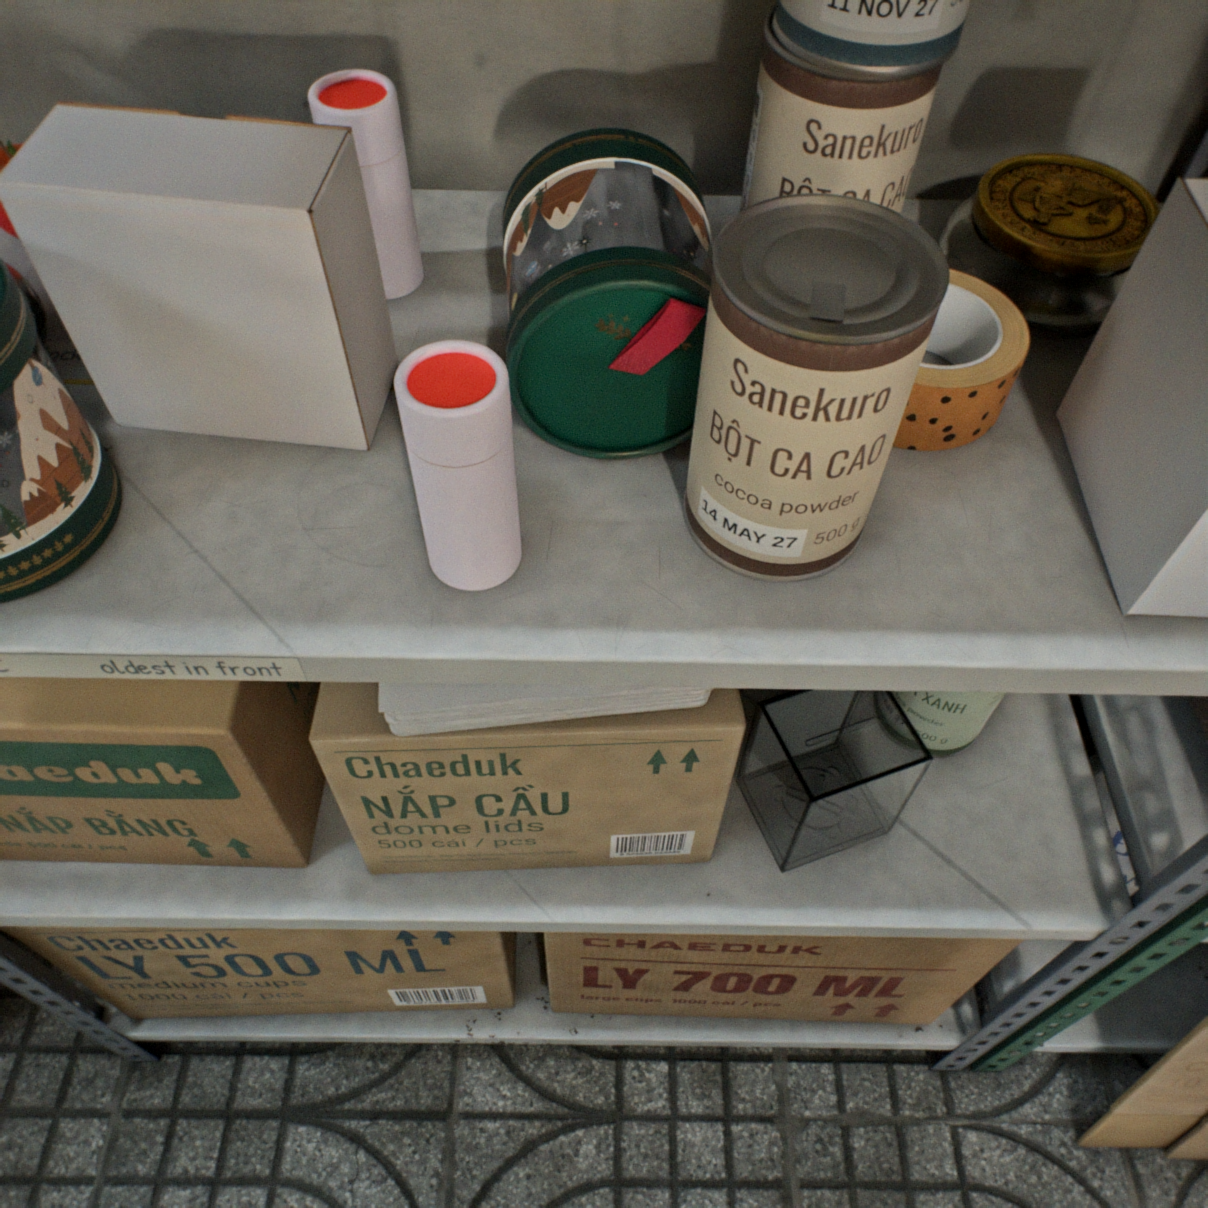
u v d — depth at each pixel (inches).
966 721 34.62
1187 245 19.21
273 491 22.73
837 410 17.54
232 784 28.69
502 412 17.86
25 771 28.18
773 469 18.88
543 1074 49.29
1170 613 20.91
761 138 23.54
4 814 30.56
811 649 20.51
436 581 21.34
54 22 27.23
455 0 26.67
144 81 28.46
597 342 20.91
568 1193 46.40
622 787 29.04
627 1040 45.91
